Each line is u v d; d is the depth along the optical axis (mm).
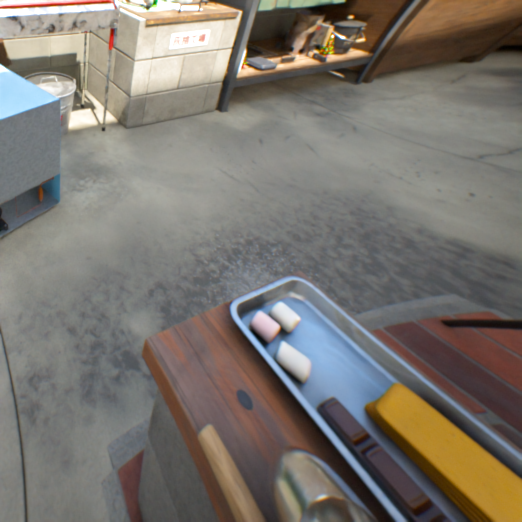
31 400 850
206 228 1336
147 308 1054
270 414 461
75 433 807
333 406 465
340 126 2051
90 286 1109
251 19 1863
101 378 892
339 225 1380
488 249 1367
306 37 2370
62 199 1439
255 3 1818
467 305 1170
